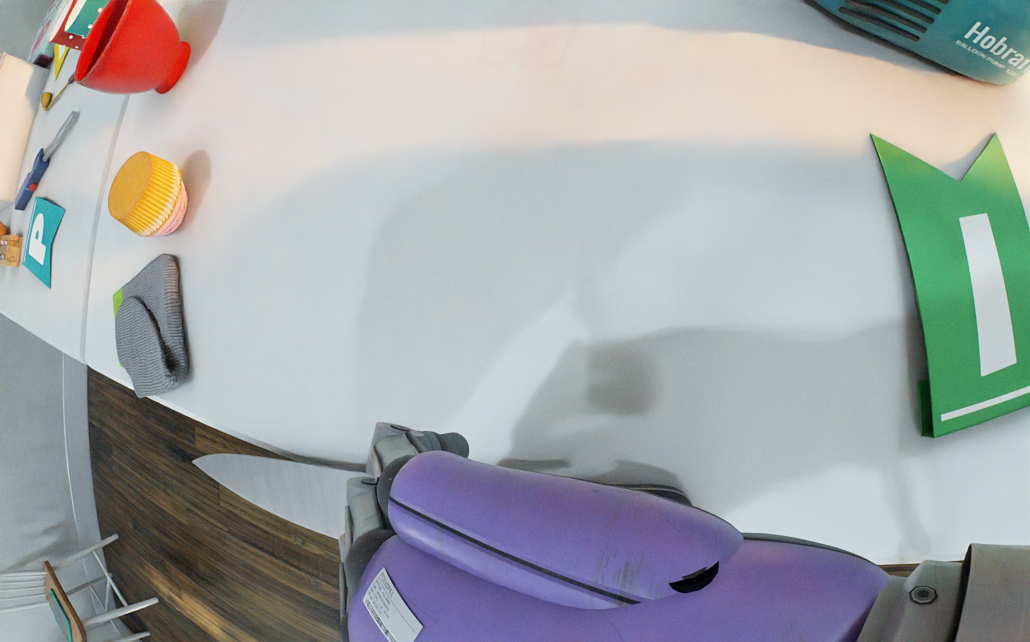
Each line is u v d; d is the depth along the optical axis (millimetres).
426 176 236
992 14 89
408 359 235
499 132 225
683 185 199
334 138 255
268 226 267
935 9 112
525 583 62
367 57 252
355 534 98
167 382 279
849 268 175
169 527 1350
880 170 169
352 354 245
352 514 115
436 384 230
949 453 153
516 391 219
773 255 187
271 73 277
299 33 272
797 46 181
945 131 155
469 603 64
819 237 180
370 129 248
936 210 155
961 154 152
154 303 300
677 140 200
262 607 1201
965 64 131
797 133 183
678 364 198
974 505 145
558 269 215
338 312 249
